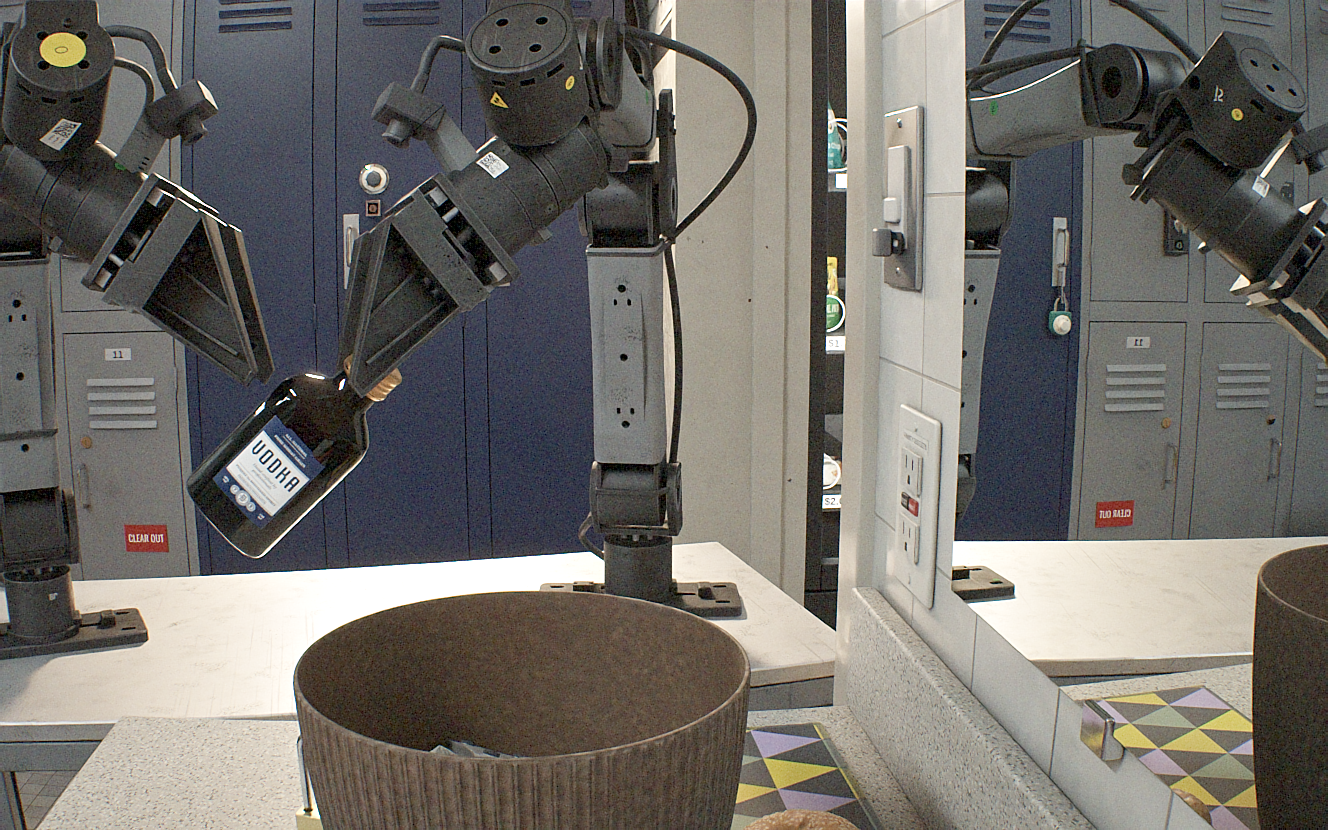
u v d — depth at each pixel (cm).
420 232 62.7
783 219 189.0
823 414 213.8
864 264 80.8
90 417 231.2
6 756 77.3
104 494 233.7
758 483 194.6
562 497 244.6
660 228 102.2
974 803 57.2
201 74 224.3
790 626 104.4
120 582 112.6
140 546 235.9
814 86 205.4
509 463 242.4
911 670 68.2
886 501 80.3
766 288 190.2
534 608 58.8
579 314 239.8
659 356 101.8
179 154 226.1
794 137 188.8
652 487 104.1
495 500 243.2
